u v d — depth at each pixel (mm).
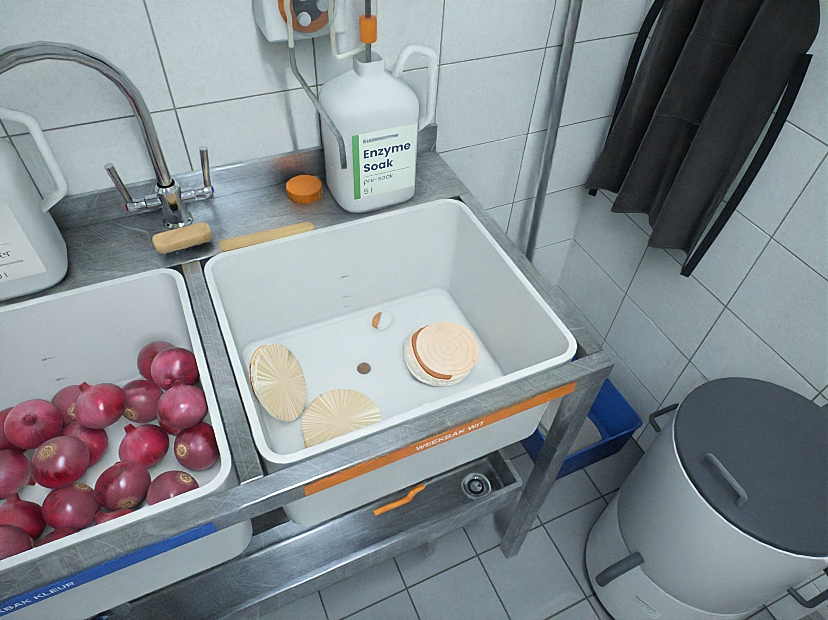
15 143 899
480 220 1087
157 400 988
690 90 1113
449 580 1427
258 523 1317
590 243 1646
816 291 1069
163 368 944
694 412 1038
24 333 921
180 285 933
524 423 985
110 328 984
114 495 857
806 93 986
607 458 1674
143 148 989
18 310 890
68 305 920
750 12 987
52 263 901
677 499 1000
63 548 653
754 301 1199
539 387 833
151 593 1083
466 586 1420
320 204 1099
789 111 985
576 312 1809
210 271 958
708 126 1069
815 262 1055
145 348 1006
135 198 987
